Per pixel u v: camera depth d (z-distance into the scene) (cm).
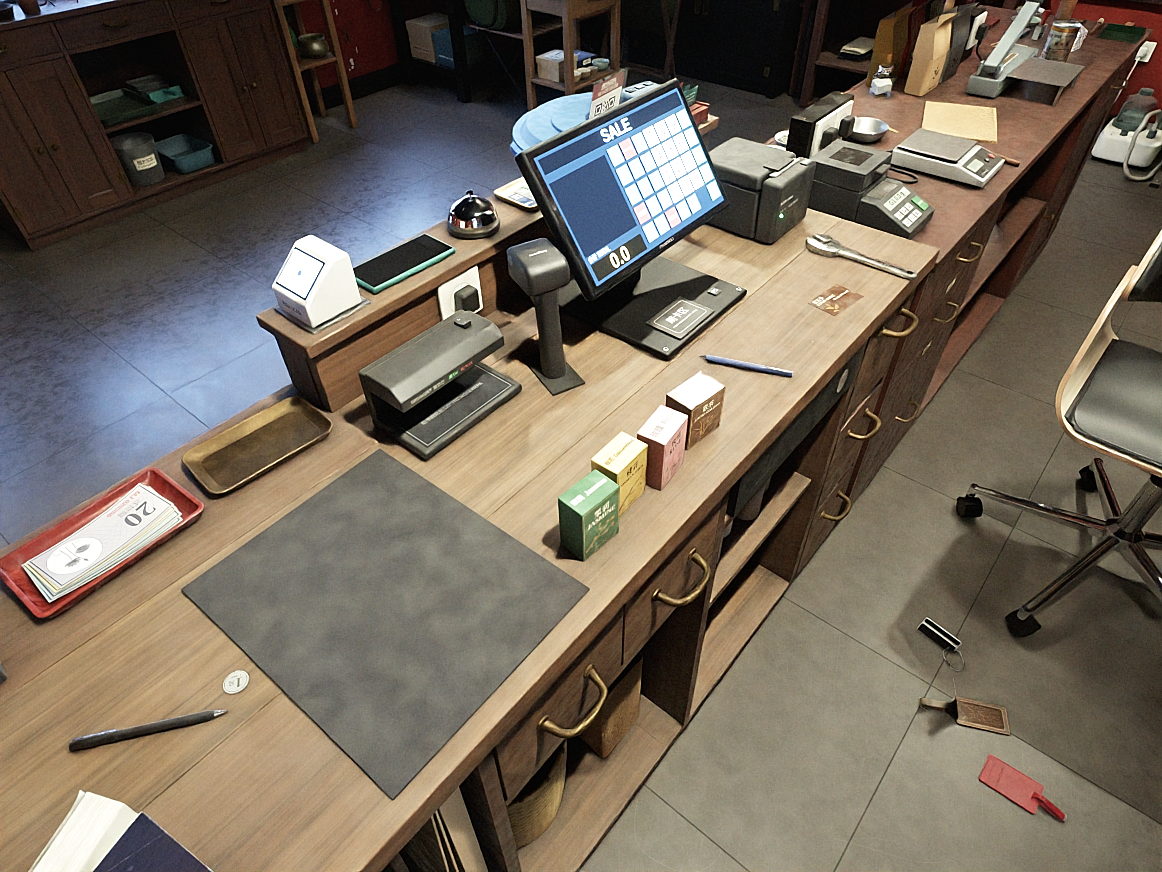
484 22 403.8
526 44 375.1
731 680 170.4
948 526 202.1
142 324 280.4
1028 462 219.1
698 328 116.9
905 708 164.8
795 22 420.7
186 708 73.6
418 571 84.8
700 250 137.1
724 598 174.9
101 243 326.7
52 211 318.4
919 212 146.9
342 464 98.0
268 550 87.4
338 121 427.5
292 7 393.9
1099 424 150.7
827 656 174.4
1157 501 168.1
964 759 156.5
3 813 66.8
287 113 379.4
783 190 130.0
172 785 68.2
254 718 72.7
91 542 87.9
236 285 299.6
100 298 294.2
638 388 108.3
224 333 275.2
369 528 89.6
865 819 148.3
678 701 147.8
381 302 102.9
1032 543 197.4
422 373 95.7
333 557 86.5
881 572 191.5
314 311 96.3
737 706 165.8
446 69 440.6
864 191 145.6
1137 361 164.7
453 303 113.6
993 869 141.6
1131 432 148.1
